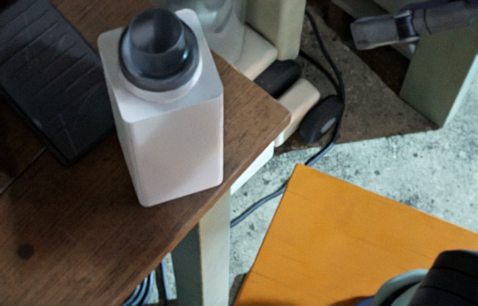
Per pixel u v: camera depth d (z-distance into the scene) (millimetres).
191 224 1000
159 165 913
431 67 1706
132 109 822
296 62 1745
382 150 1825
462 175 1813
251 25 1693
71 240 983
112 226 989
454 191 1803
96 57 1013
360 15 1865
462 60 1626
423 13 637
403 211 1091
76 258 978
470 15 622
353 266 1070
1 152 1011
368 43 666
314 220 1086
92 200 997
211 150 921
